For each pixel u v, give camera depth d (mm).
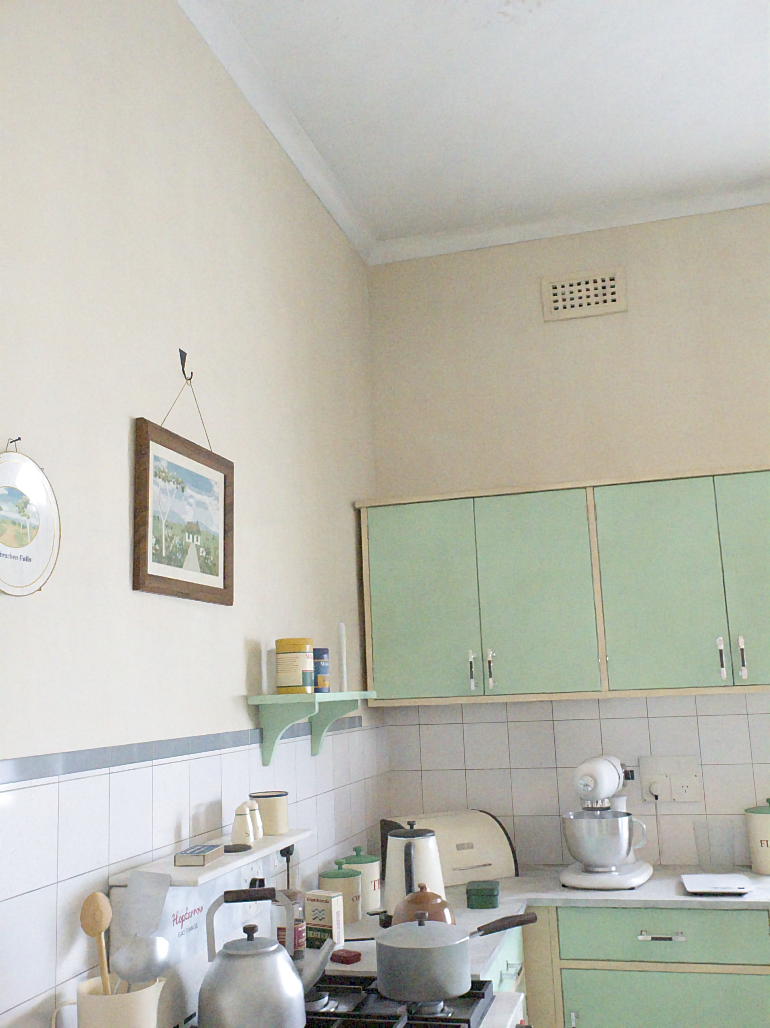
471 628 3103
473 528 3150
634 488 3035
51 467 1634
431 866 2443
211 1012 1644
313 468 2916
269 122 2781
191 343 2189
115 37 1973
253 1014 1625
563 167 3176
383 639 3173
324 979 2049
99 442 1784
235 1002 1630
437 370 3571
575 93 2779
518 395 3476
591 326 3444
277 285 2753
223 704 2188
